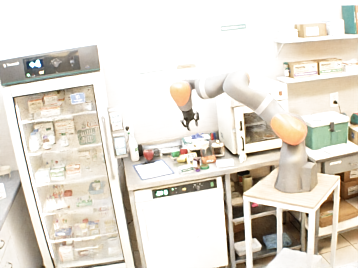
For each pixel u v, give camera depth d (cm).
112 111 255.0
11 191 265.8
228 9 310.7
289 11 319.9
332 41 333.2
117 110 255.4
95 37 297.7
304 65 311.4
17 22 283.6
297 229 350.2
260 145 287.6
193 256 284.9
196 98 323.6
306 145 302.3
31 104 269.2
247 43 319.9
